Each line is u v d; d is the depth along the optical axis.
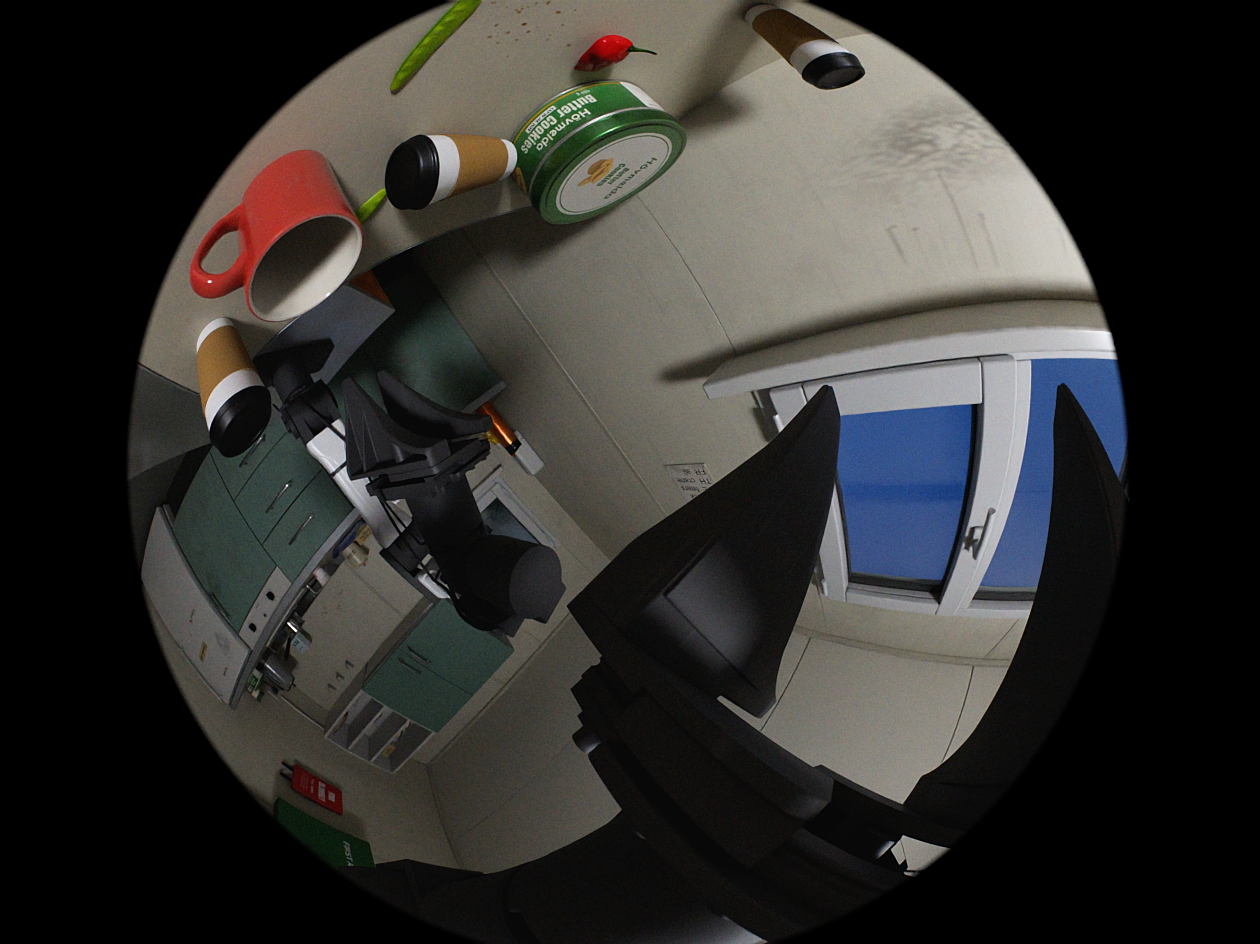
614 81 0.110
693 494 0.841
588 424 0.949
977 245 0.099
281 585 0.539
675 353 0.546
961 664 0.411
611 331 0.605
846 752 0.494
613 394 0.759
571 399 0.907
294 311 0.085
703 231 0.340
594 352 0.688
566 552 1.931
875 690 0.610
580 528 2.002
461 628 1.233
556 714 1.258
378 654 1.068
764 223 0.281
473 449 0.203
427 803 0.720
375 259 0.189
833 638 0.868
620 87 0.114
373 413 0.159
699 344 0.498
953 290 0.165
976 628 0.349
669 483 0.890
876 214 0.178
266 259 0.054
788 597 0.068
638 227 0.390
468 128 0.108
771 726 0.748
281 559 0.558
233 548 0.392
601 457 1.054
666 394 0.641
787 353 0.352
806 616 0.914
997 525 0.243
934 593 0.440
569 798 0.774
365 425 0.165
